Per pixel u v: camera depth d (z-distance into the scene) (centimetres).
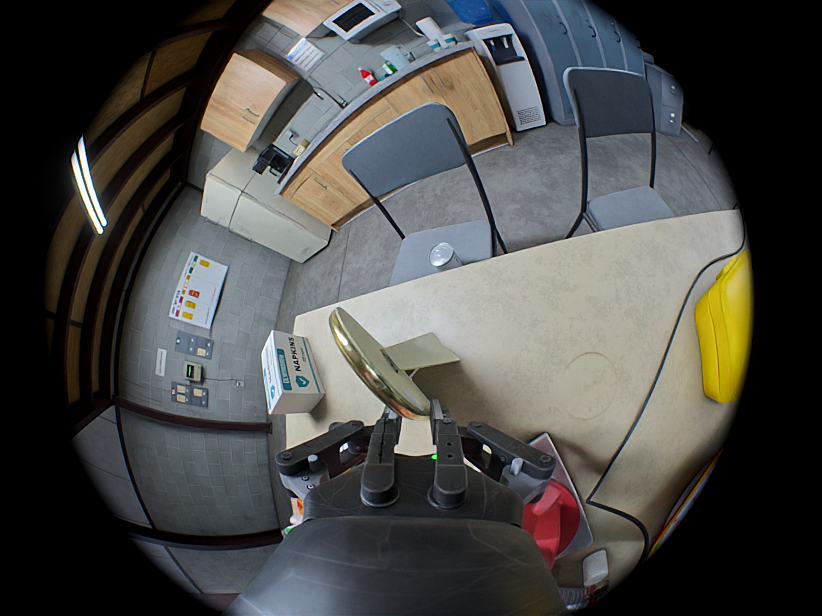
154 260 111.3
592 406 11.4
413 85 72.9
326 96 104.8
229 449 150.8
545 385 15.6
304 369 37.0
